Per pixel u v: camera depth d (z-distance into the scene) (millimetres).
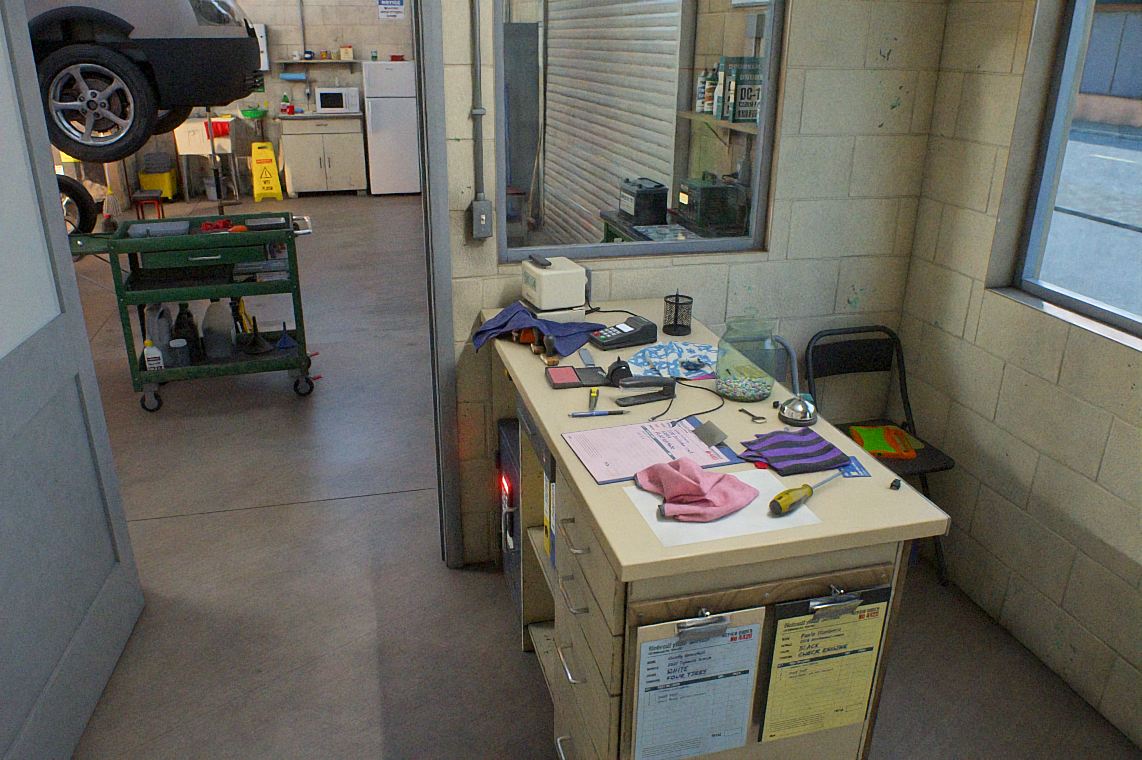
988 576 2708
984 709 2330
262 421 4051
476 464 2837
